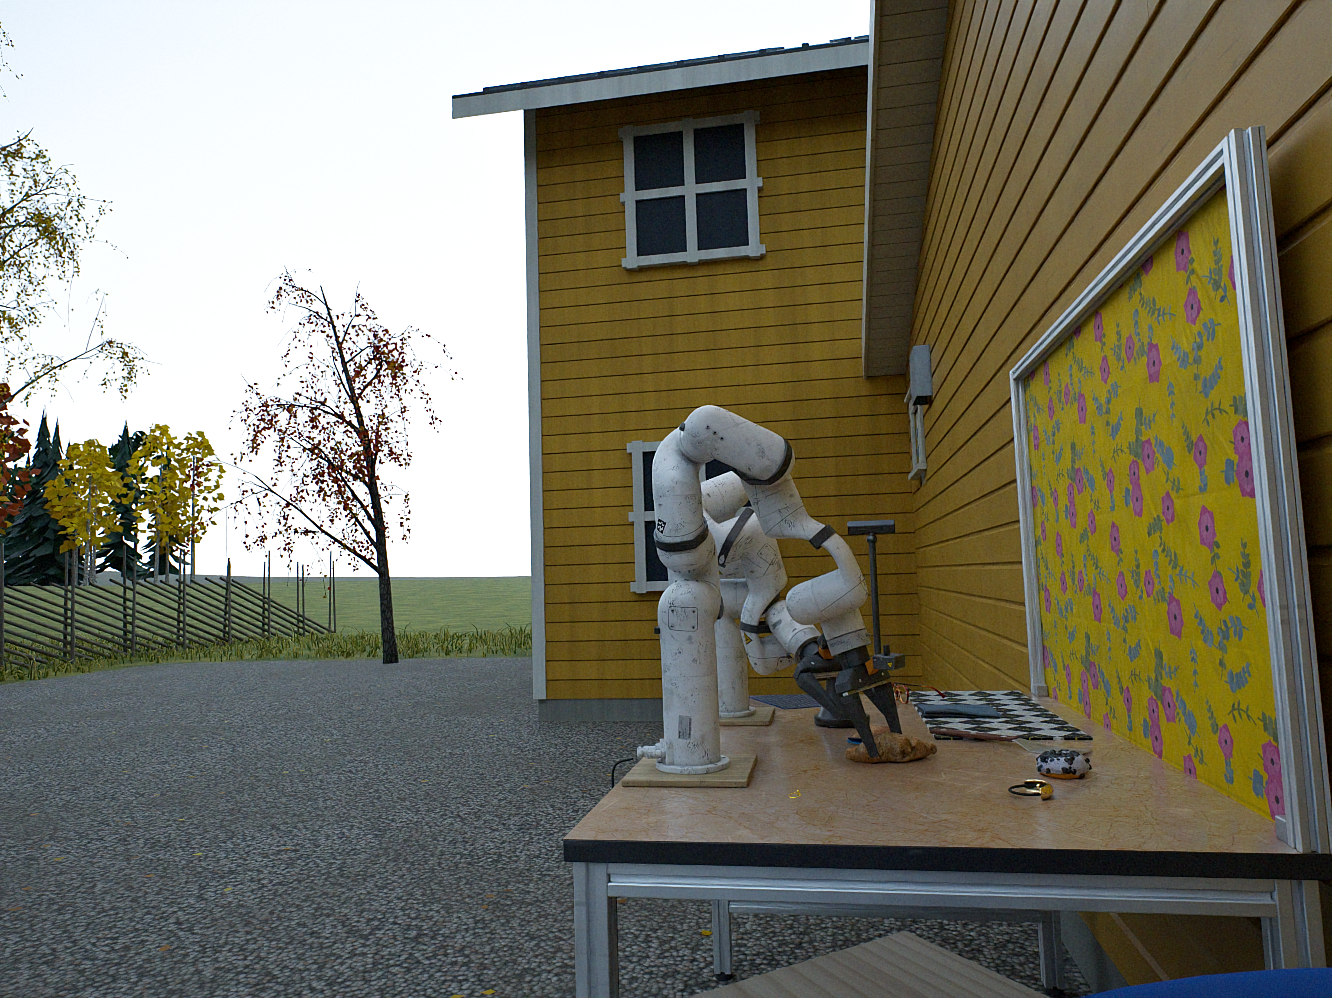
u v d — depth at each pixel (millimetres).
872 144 4335
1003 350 2856
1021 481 2319
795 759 1576
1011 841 1069
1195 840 1050
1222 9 1235
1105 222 1781
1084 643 1901
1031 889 1055
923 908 2257
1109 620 1724
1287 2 1067
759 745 1715
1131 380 1540
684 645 1465
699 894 1112
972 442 3561
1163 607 1443
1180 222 1286
